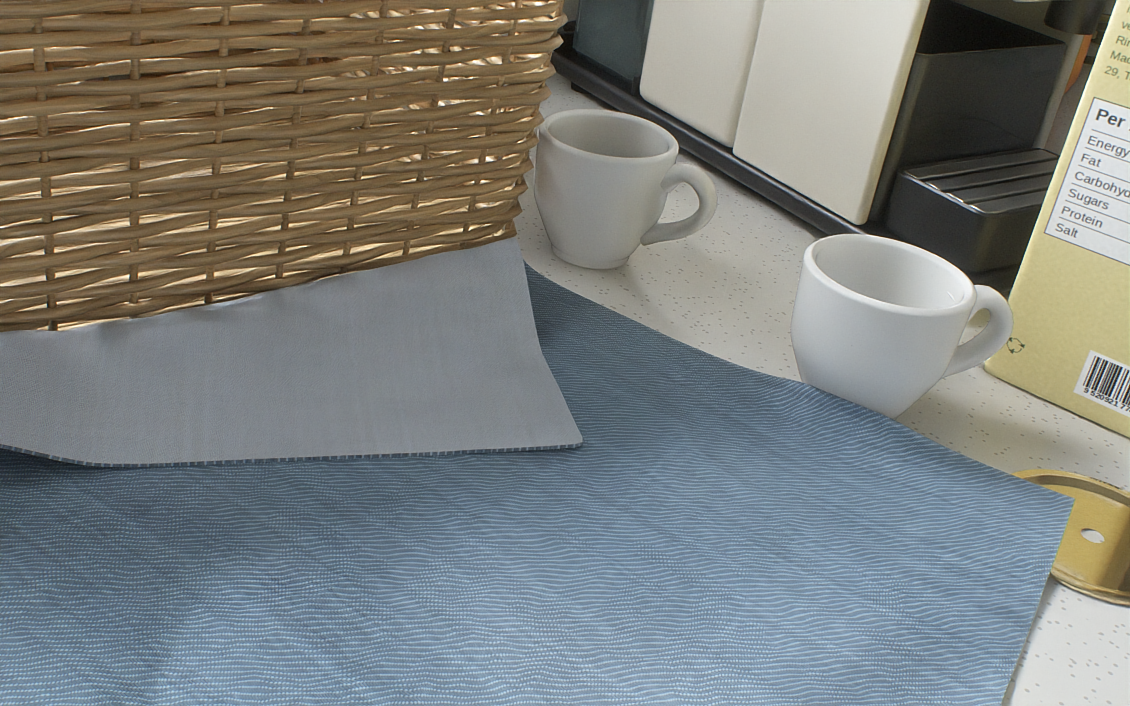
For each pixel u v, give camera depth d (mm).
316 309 431
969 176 555
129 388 382
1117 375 455
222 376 396
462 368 430
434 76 441
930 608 356
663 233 519
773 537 373
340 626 314
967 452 438
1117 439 460
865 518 391
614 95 700
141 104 608
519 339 452
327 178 434
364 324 433
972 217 520
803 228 600
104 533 333
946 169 560
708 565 357
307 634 310
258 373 401
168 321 408
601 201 499
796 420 434
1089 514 413
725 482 395
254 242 431
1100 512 415
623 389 439
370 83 421
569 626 326
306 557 336
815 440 426
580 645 320
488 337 448
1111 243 442
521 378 432
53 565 320
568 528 363
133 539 333
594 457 397
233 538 338
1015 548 384
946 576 371
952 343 419
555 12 468
